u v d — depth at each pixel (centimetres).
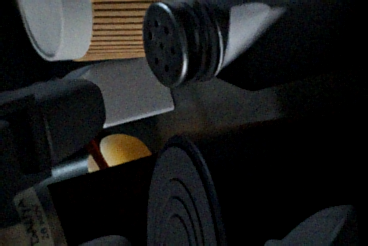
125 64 51.0
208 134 30.2
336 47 34.3
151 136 57.4
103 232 43.6
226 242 26.2
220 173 27.6
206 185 27.7
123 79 50.8
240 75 32.2
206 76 31.6
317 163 28.5
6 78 88.8
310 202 27.3
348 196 27.7
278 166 28.2
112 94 50.3
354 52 34.9
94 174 44.7
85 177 44.4
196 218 28.6
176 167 30.9
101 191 44.5
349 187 27.9
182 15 30.1
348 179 28.1
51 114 20.8
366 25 33.8
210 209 27.1
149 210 35.2
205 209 27.6
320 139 29.7
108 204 44.4
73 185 44.0
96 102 22.6
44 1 39.3
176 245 31.2
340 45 34.4
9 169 18.7
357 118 31.4
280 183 27.6
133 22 38.9
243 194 27.1
